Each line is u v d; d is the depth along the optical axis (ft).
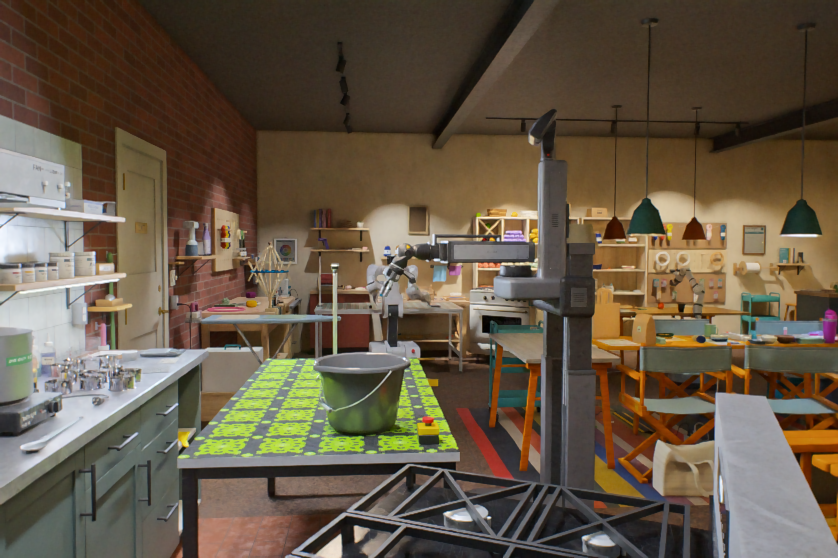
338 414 7.354
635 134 29.512
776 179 30.896
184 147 17.159
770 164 30.841
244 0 13.614
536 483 4.322
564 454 9.073
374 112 24.846
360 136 29.119
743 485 2.391
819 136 29.984
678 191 30.502
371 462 6.719
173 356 10.426
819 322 17.783
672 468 12.443
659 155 30.354
